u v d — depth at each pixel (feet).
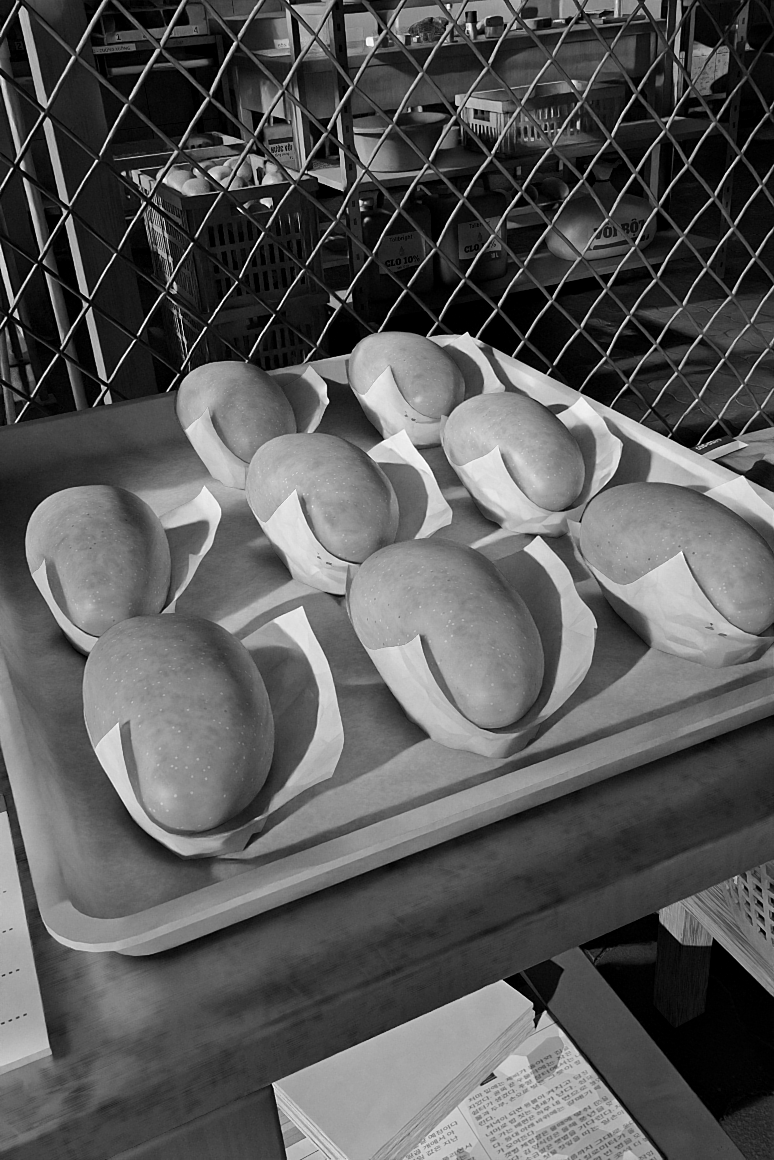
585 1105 2.958
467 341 2.824
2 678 1.686
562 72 3.270
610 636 1.862
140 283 14.135
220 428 2.401
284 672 1.659
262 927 1.363
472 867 1.428
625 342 10.767
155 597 1.860
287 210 9.026
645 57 12.329
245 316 9.226
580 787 1.517
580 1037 3.147
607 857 1.427
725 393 9.395
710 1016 4.013
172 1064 1.203
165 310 10.428
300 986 1.281
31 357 10.156
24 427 2.643
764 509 1.937
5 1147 1.139
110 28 15.629
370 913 1.371
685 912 3.677
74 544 1.836
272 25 16.062
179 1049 1.219
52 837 1.366
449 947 1.318
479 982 1.361
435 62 11.331
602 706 1.693
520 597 1.666
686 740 1.562
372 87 11.165
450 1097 2.938
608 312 11.672
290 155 17.495
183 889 1.416
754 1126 3.640
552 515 2.124
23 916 1.390
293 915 1.377
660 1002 4.011
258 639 1.718
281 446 2.099
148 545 1.890
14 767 1.493
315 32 2.929
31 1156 1.157
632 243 3.644
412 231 10.940
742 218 14.995
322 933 1.348
